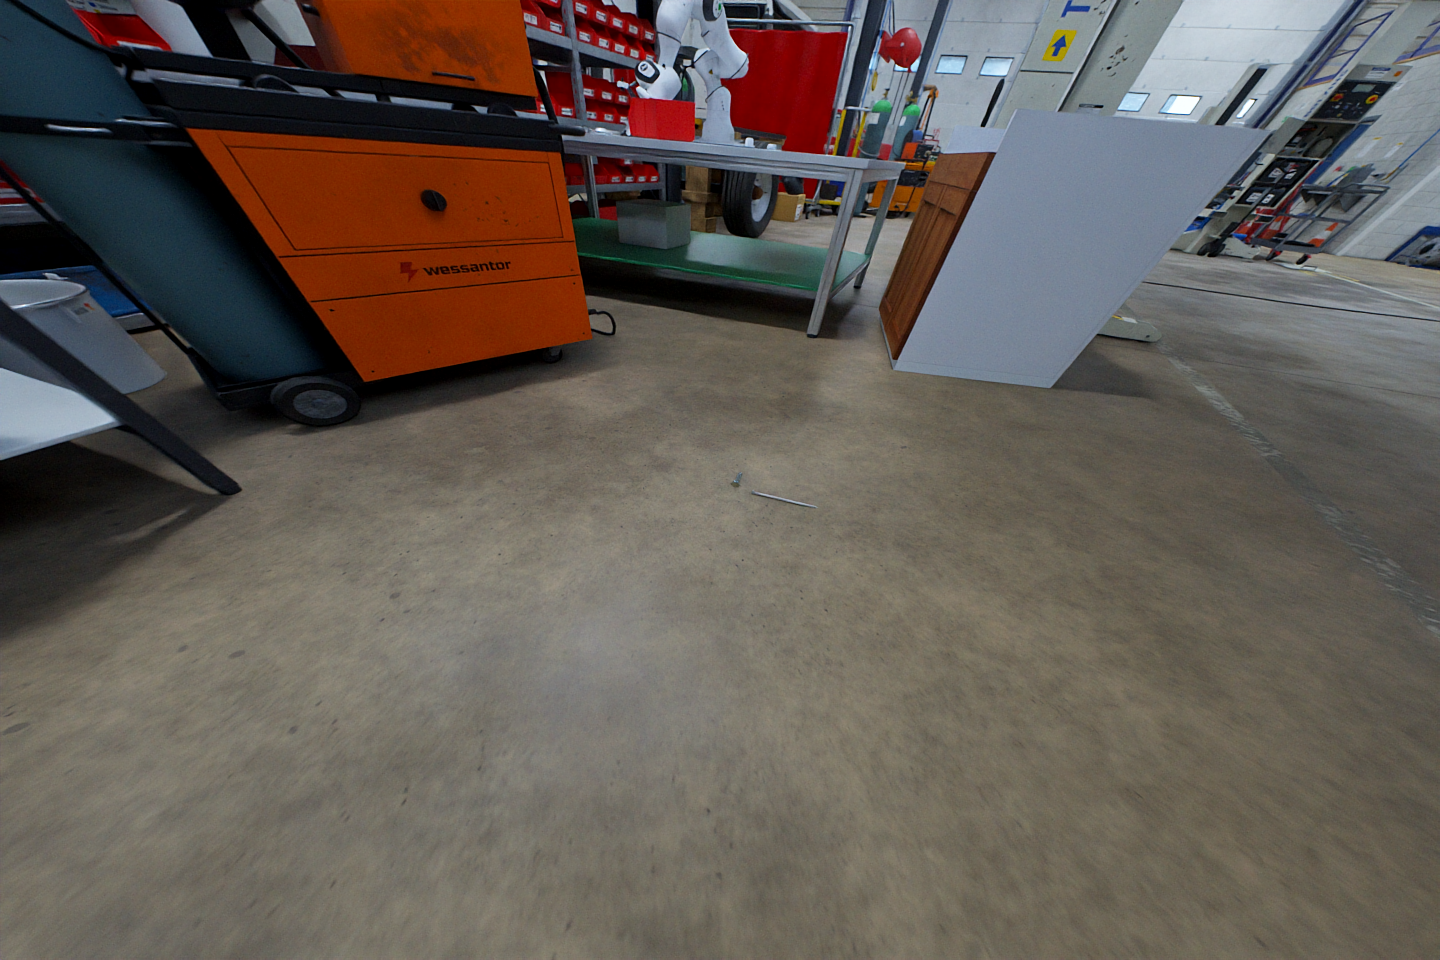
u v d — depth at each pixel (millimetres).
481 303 1192
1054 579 880
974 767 592
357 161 870
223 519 843
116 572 733
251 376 1080
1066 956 454
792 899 473
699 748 585
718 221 4722
